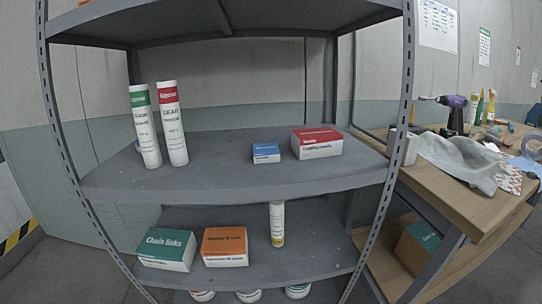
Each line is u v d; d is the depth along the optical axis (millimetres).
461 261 592
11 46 474
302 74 786
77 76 637
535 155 351
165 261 508
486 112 862
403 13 306
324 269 548
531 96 1150
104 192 347
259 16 524
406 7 302
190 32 636
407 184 461
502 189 291
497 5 754
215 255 544
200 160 506
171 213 835
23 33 479
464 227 256
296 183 394
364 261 539
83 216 869
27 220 737
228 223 795
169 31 571
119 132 754
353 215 931
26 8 440
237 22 576
